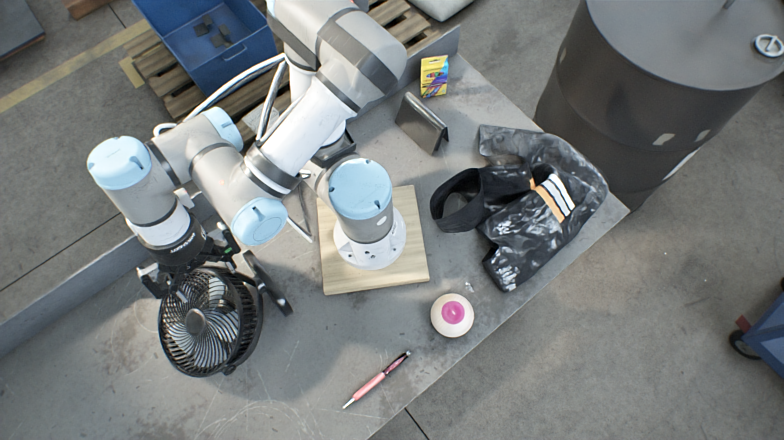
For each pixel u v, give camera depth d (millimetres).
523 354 1732
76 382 768
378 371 766
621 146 1430
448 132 897
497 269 799
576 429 1626
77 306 820
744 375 1681
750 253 1866
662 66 1179
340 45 476
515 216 826
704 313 1775
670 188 1990
